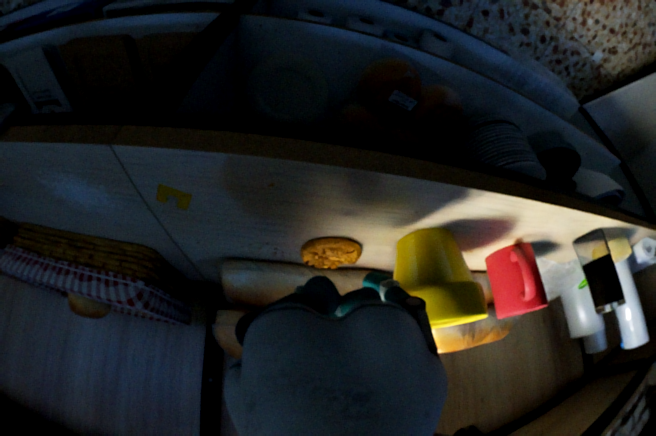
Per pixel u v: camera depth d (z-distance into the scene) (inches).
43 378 12.03
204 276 15.91
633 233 13.09
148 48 13.00
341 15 24.42
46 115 5.80
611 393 13.93
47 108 14.85
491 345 24.74
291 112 19.52
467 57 27.81
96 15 15.74
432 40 23.36
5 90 12.03
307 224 9.27
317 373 2.68
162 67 14.58
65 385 12.80
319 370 2.71
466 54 27.46
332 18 22.87
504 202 8.12
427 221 9.23
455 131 21.46
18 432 6.15
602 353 26.10
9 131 4.54
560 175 20.42
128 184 6.87
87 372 14.46
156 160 6.02
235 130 7.11
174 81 7.89
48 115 5.82
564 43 27.99
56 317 15.77
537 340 25.98
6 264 7.47
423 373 2.83
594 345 21.20
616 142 36.37
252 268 11.54
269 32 14.68
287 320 3.33
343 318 3.60
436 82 17.98
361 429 2.14
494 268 12.38
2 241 8.66
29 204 7.71
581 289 21.94
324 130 7.89
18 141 4.50
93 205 7.93
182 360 18.21
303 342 3.02
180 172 6.52
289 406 2.36
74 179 6.42
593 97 29.74
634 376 12.82
